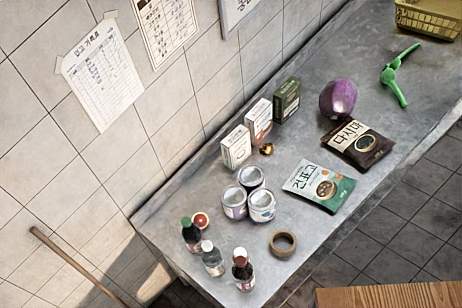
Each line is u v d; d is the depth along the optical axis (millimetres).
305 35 1740
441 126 2099
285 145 1661
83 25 1012
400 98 1559
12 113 1031
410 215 2182
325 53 1787
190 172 1727
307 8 1624
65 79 1072
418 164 2282
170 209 1715
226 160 1654
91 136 1265
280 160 1640
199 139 1689
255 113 1572
